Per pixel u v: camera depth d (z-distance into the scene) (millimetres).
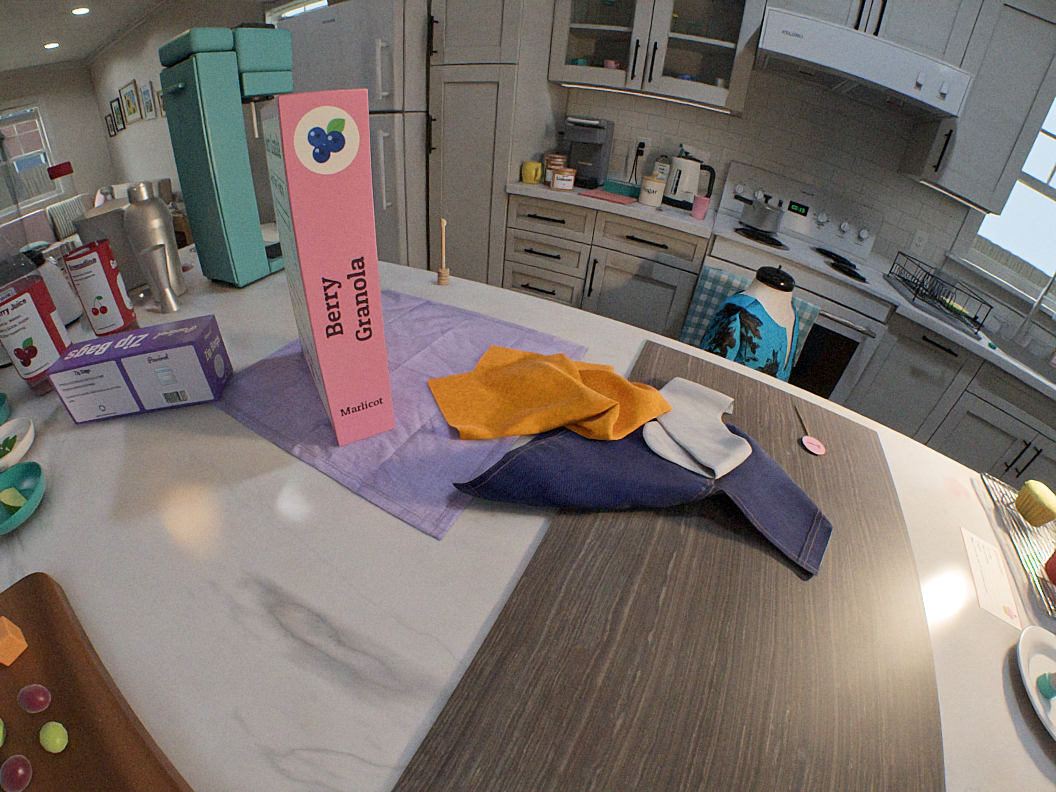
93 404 369
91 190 3722
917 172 1031
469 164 1608
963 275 1254
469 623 270
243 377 456
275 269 706
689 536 331
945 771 175
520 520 336
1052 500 308
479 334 554
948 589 291
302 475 353
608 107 1672
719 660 253
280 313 584
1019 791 149
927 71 718
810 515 339
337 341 314
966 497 392
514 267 1837
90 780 143
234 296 635
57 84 2660
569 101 1729
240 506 322
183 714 199
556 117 1707
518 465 335
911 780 175
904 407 1309
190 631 239
